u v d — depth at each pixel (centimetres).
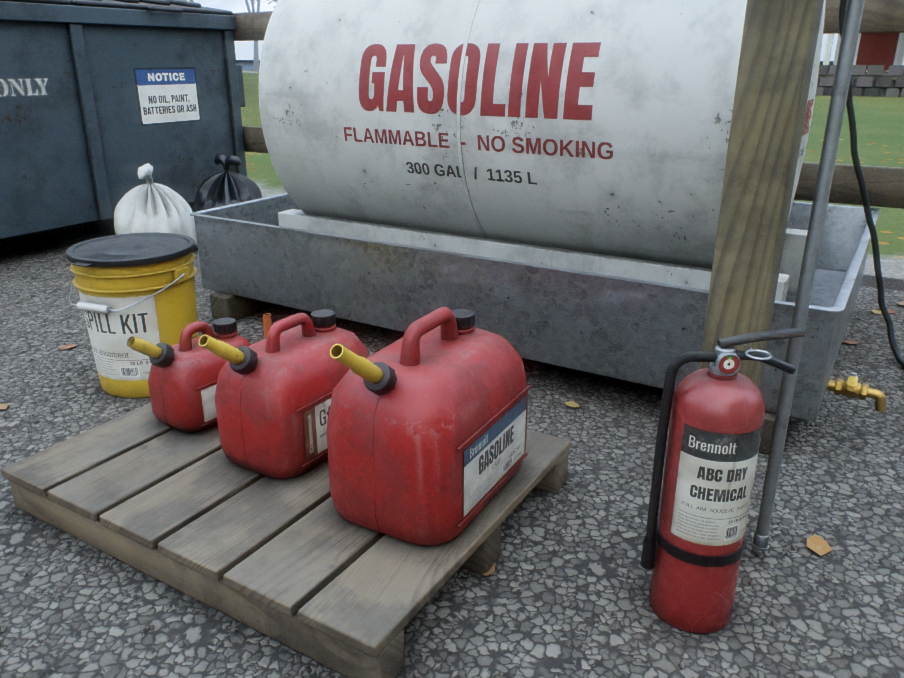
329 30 224.6
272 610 112.0
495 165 204.9
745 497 108.3
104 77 335.6
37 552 134.7
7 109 302.7
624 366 182.9
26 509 145.5
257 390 133.6
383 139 220.3
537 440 154.5
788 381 121.1
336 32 223.2
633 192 188.5
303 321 145.1
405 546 121.0
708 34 169.9
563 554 134.2
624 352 181.7
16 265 319.5
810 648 113.0
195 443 153.2
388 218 245.1
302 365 137.3
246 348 134.1
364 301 220.6
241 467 144.3
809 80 109.9
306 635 109.3
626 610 120.5
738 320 118.9
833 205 263.7
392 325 217.7
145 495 135.1
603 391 199.6
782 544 137.0
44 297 277.1
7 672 108.5
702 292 166.1
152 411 159.9
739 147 111.1
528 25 192.4
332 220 258.2
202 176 391.9
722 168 173.7
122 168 351.4
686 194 181.6
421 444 113.1
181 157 378.5
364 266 216.5
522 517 145.0
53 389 200.5
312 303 232.0
